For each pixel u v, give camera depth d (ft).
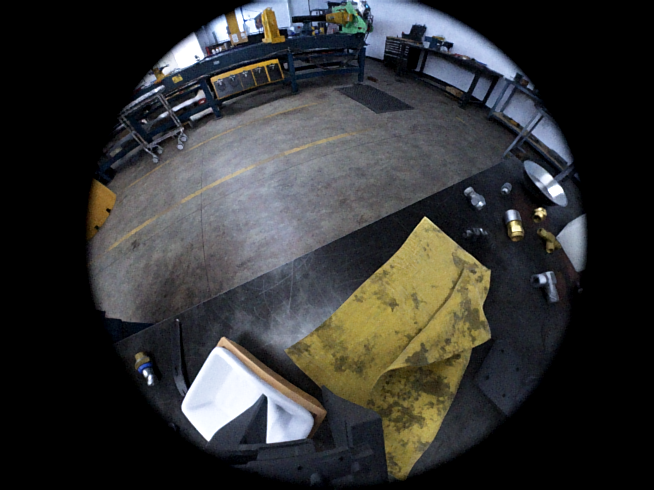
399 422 0.404
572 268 0.622
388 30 11.494
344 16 6.259
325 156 5.451
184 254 3.857
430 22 8.059
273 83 7.744
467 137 6.565
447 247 0.710
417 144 5.918
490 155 5.980
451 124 7.100
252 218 4.337
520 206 0.844
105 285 3.284
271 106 7.895
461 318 0.541
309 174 5.045
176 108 7.314
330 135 6.096
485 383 0.415
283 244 3.980
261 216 4.360
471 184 0.912
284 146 5.818
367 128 6.374
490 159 5.821
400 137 6.109
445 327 0.514
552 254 0.675
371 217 4.301
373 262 0.690
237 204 4.580
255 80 6.869
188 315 0.576
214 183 5.059
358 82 9.825
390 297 0.621
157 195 5.023
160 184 5.326
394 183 4.861
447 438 0.360
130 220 4.512
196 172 5.445
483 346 0.508
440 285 0.634
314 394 0.468
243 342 0.544
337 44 7.206
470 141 6.400
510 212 0.726
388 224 0.771
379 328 0.570
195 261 3.769
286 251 3.899
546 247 0.675
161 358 0.477
